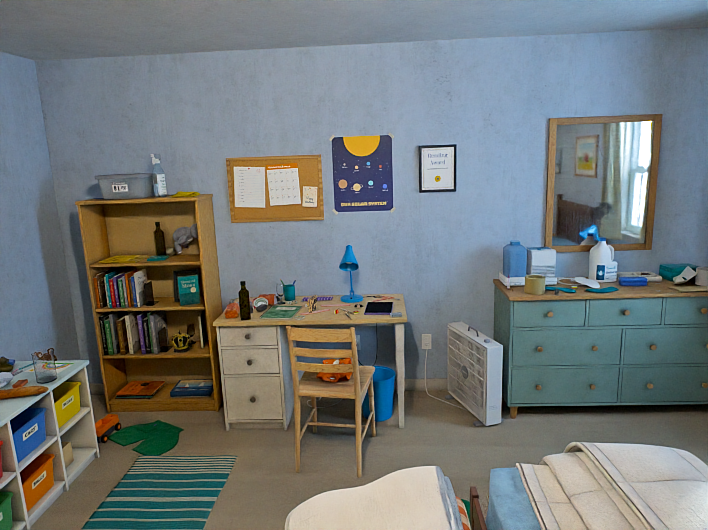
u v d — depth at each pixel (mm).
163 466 3020
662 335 3231
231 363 3301
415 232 3648
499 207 3585
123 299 3547
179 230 3550
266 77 3481
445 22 2925
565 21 3006
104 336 3610
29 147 3457
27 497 2560
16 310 3294
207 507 2648
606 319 3227
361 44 3410
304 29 2962
